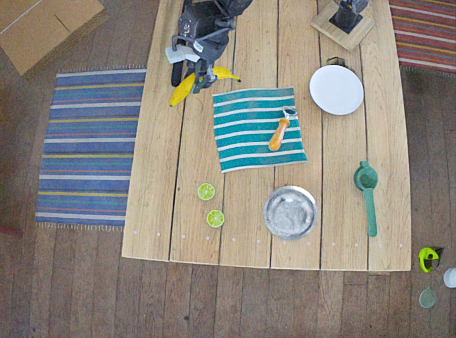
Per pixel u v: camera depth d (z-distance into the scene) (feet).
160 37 4.004
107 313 6.041
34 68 7.027
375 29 4.011
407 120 6.877
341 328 5.930
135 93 7.054
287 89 3.807
